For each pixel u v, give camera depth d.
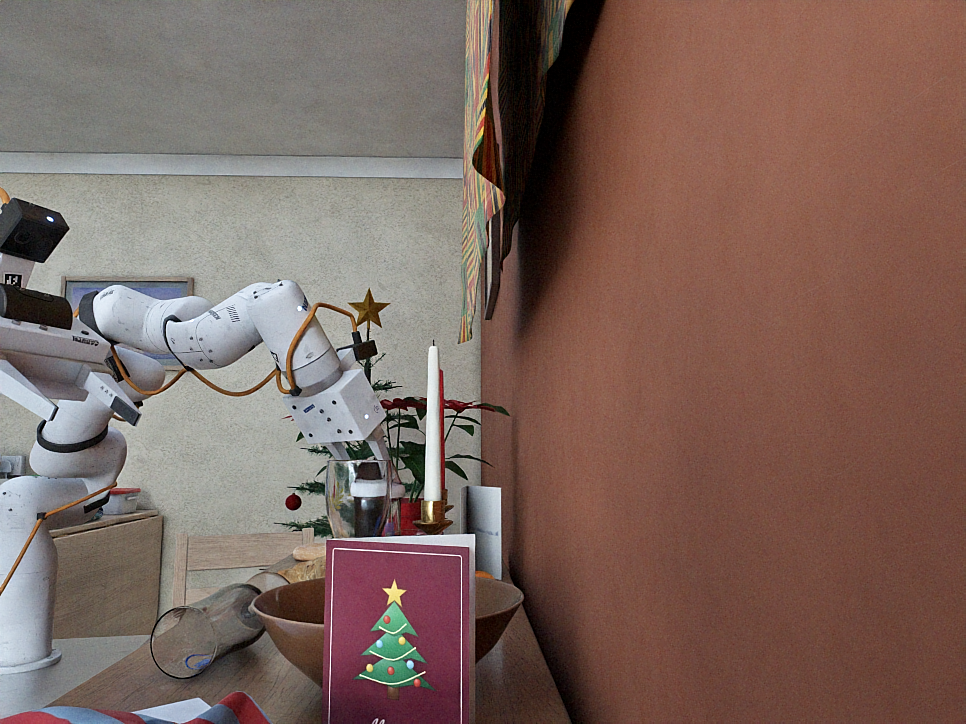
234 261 3.368
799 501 0.223
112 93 2.784
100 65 2.582
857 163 0.191
